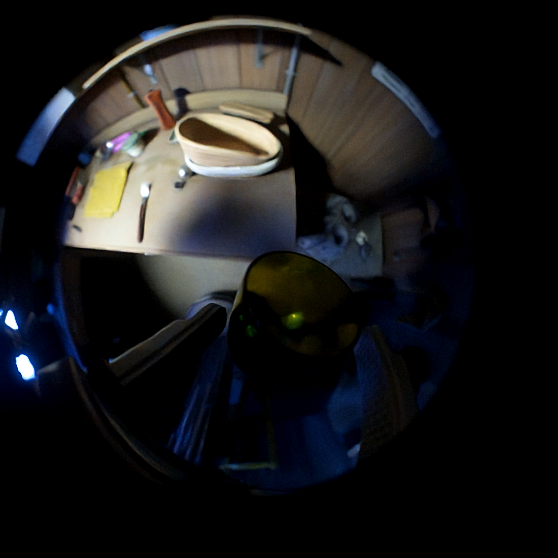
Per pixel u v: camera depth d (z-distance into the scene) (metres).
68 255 0.512
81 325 0.569
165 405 1.252
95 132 0.301
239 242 0.359
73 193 0.387
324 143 0.501
